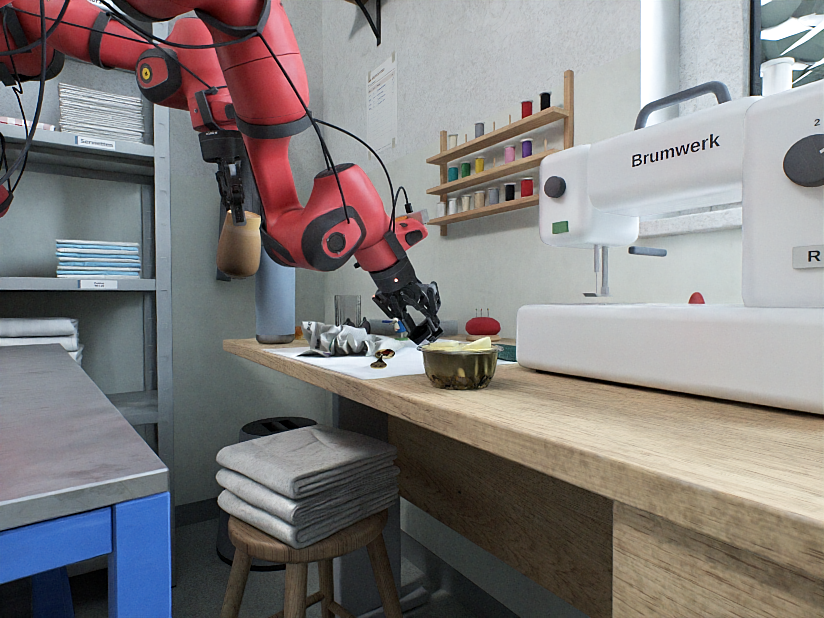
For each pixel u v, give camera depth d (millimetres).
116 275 1378
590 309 523
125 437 392
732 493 231
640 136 519
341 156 1943
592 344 517
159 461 333
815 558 202
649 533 284
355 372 600
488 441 369
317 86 2074
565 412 394
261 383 1958
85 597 1372
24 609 819
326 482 787
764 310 390
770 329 381
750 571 240
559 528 801
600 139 959
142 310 1722
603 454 289
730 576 248
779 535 213
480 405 421
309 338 830
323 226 721
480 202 1185
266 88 638
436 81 1407
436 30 1404
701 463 272
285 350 859
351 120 1865
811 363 360
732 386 405
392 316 944
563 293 1039
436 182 1414
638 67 891
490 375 497
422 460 1132
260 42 619
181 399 1795
